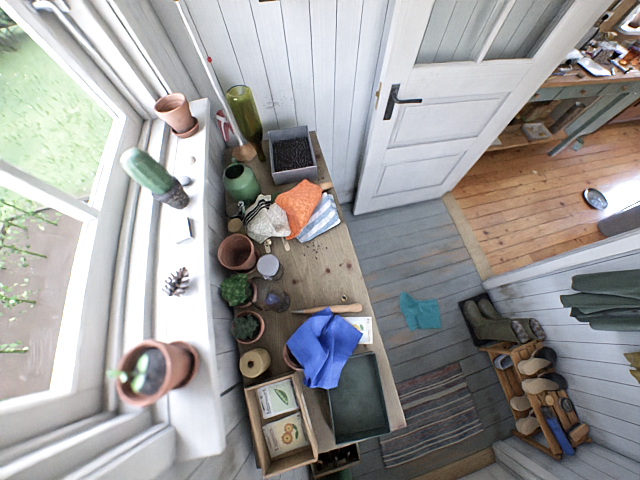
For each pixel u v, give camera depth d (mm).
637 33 1368
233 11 554
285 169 815
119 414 279
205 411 301
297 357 513
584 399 934
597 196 1858
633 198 1870
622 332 756
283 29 628
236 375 561
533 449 1008
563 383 968
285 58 711
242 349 595
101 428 229
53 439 199
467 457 1121
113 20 357
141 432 268
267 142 906
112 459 203
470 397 1243
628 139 2236
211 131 812
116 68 409
